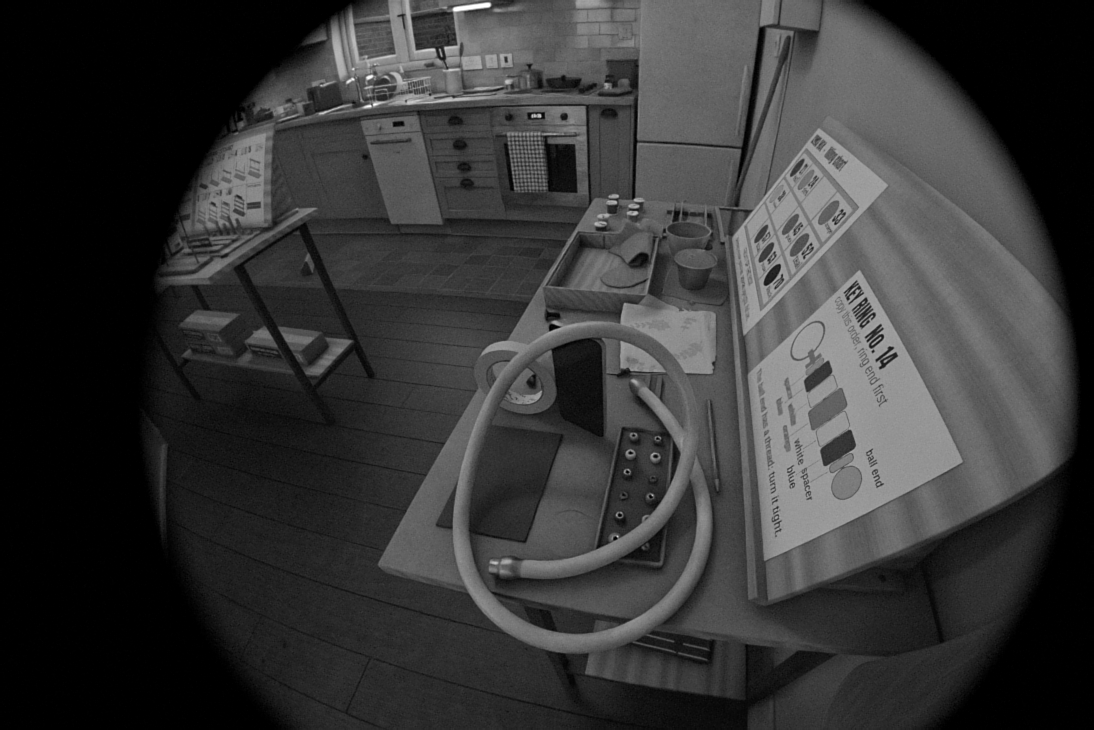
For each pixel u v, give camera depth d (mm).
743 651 832
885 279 427
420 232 3030
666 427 544
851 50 731
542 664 1001
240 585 1105
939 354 324
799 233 667
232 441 1532
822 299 525
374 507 1330
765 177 1605
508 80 2539
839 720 273
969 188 396
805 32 1079
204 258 1042
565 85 2399
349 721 874
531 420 582
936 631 364
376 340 2024
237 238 1152
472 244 2851
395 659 995
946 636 360
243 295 2446
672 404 604
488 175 2582
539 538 452
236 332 1571
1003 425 248
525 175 2440
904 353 360
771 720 777
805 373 489
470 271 2548
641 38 1884
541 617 572
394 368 1859
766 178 1583
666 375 652
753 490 465
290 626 1034
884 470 327
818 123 965
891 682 253
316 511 1312
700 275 812
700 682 791
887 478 321
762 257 765
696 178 2327
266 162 1129
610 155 2388
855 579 399
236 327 1567
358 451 1505
